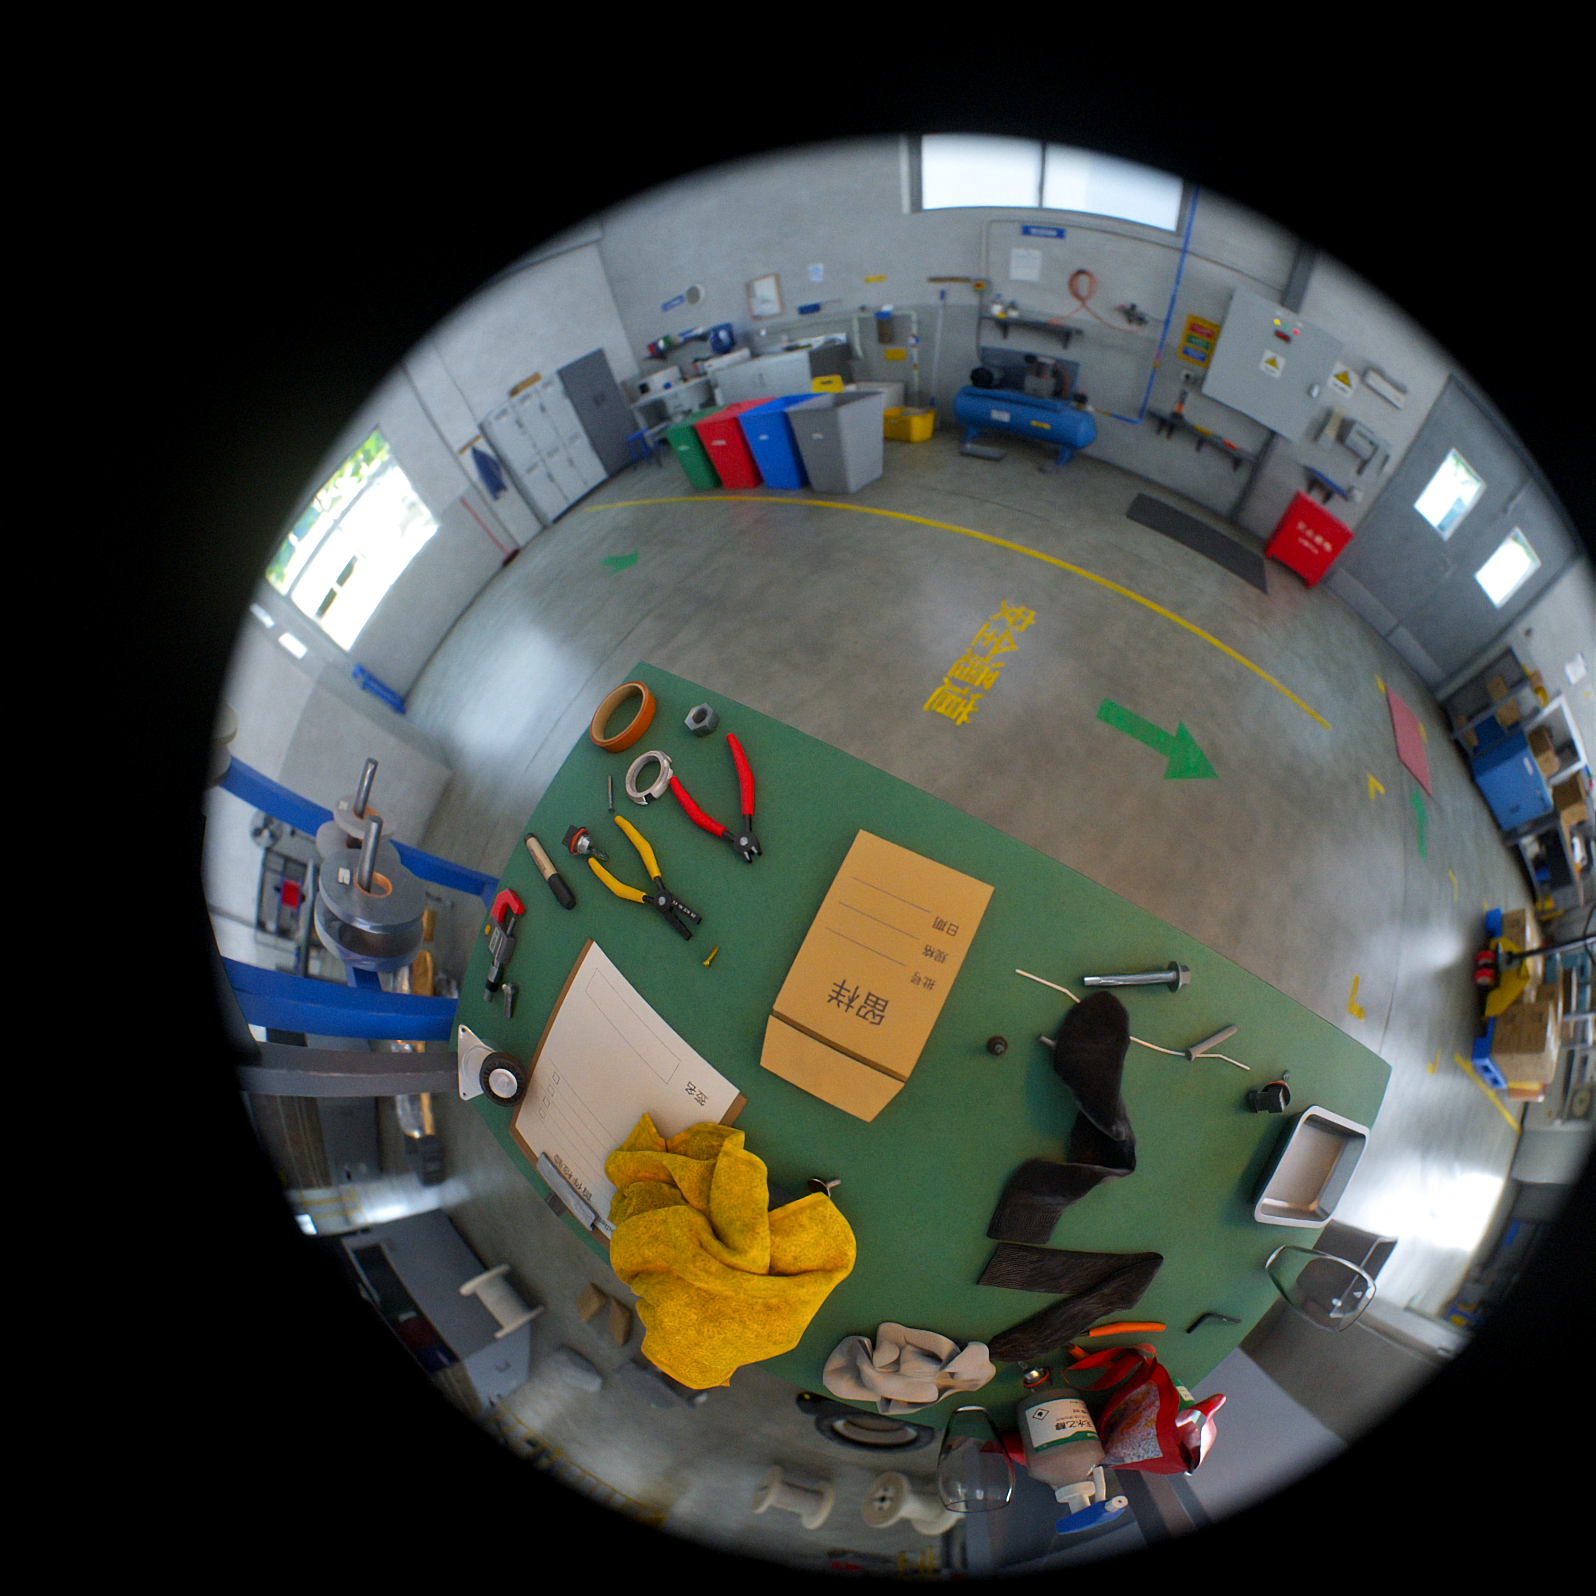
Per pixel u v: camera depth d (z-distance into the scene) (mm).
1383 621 1520
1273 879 1135
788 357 1478
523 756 1332
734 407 1402
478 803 1276
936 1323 216
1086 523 1685
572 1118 263
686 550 1693
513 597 1852
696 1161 241
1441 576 797
